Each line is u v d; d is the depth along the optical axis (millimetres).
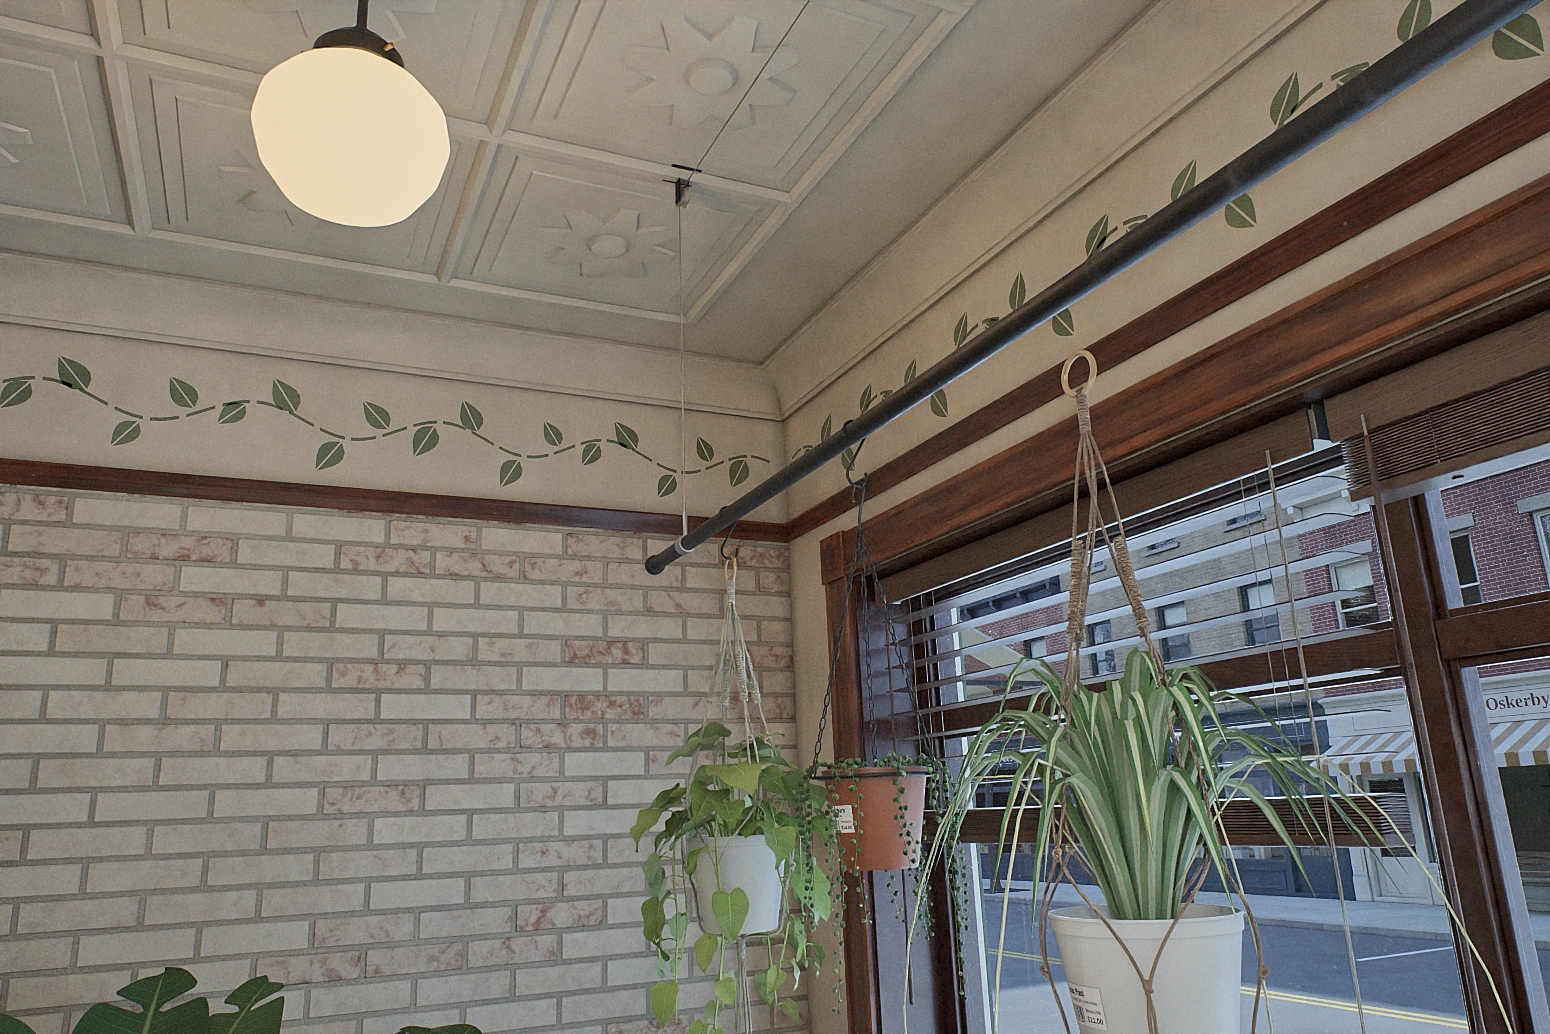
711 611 2883
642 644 2776
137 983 2005
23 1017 2063
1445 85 1381
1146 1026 811
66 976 2107
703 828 1709
